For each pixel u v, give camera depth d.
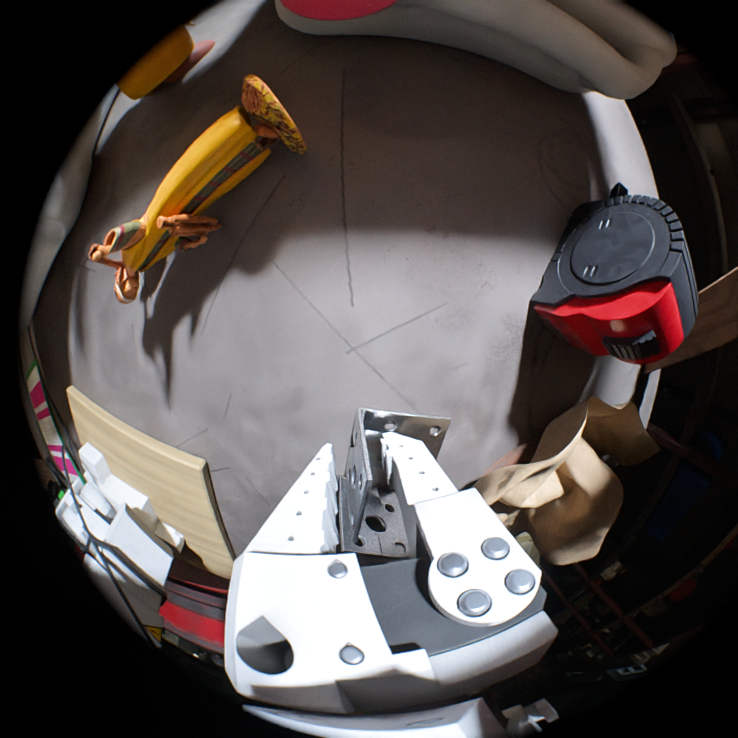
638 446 0.138
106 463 0.056
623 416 0.138
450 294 0.112
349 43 0.058
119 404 0.068
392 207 0.095
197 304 0.080
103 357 0.059
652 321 0.067
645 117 0.379
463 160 0.097
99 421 0.054
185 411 0.087
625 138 0.121
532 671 1.289
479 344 0.123
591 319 0.089
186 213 0.053
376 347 0.108
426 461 0.085
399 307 0.107
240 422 0.097
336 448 0.115
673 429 0.714
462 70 0.080
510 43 0.054
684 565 0.300
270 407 0.101
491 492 0.095
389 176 0.091
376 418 0.114
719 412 0.433
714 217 0.220
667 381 0.753
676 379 0.699
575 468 0.130
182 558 0.088
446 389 0.124
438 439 0.127
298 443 0.108
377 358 0.110
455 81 0.082
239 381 0.094
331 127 0.077
